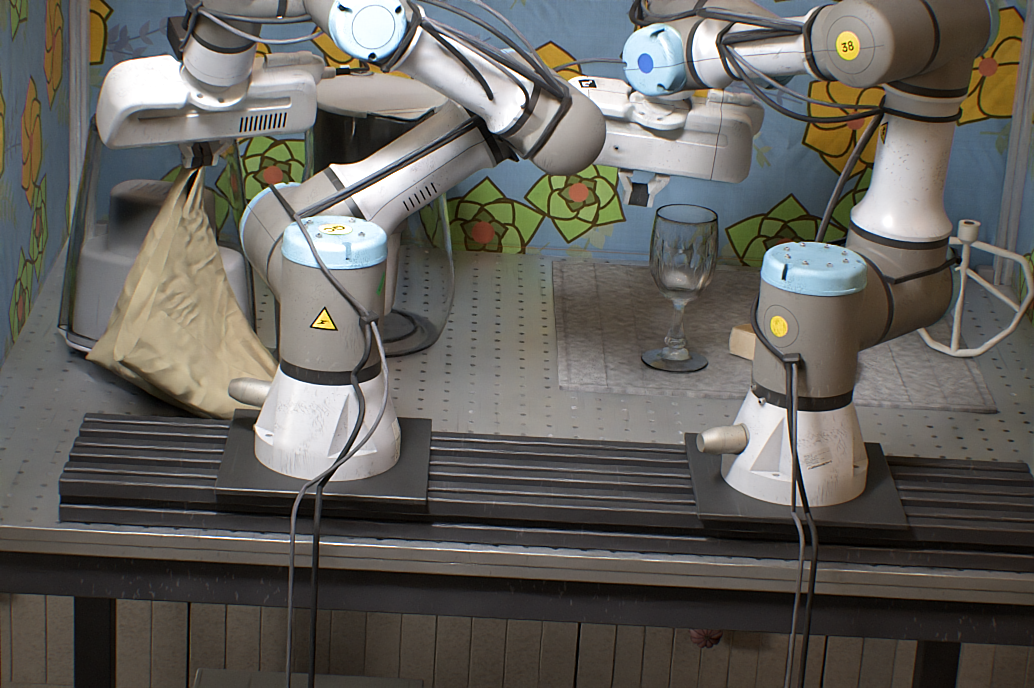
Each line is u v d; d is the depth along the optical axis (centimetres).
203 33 223.2
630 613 223.2
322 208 224.0
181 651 328.9
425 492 219.3
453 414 248.5
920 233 223.9
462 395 253.3
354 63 287.7
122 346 232.9
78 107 287.8
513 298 281.0
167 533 219.5
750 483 222.3
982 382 264.0
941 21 214.9
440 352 264.1
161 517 220.2
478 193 293.0
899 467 232.1
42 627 327.8
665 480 226.2
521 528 220.8
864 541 221.8
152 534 219.3
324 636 328.1
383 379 223.5
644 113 246.1
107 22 286.0
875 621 223.5
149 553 220.0
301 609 326.8
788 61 218.1
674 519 220.3
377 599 222.7
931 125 221.0
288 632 216.4
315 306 217.0
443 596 222.6
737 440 222.3
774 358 219.8
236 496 219.5
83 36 284.6
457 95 219.5
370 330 217.1
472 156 230.6
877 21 210.1
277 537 220.0
